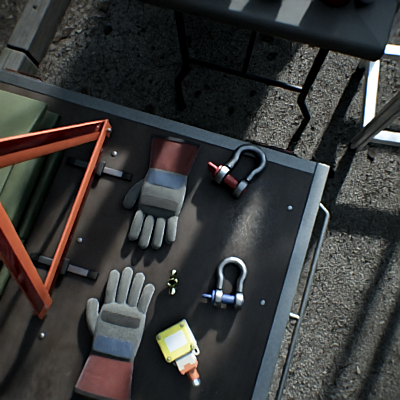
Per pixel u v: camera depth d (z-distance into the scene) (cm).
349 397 124.0
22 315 74.1
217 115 148.3
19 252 56.3
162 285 74.1
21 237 74.5
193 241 75.8
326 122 145.6
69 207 78.5
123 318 70.0
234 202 77.2
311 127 145.4
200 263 74.8
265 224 75.9
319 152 143.0
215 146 80.1
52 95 84.4
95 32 159.2
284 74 150.9
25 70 149.1
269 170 78.3
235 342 71.2
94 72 155.0
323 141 143.9
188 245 75.7
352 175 140.5
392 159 141.2
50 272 70.2
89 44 158.0
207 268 74.5
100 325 70.2
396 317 128.8
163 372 70.6
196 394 69.5
